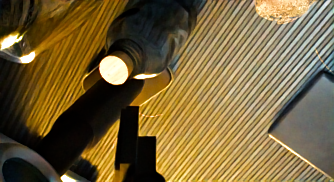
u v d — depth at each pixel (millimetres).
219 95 325
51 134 244
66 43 345
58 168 231
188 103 336
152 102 344
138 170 158
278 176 338
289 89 308
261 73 309
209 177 357
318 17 283
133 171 149
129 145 157
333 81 288
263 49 302
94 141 261
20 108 386
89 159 386
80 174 396
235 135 335
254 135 330
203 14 304
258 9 282
